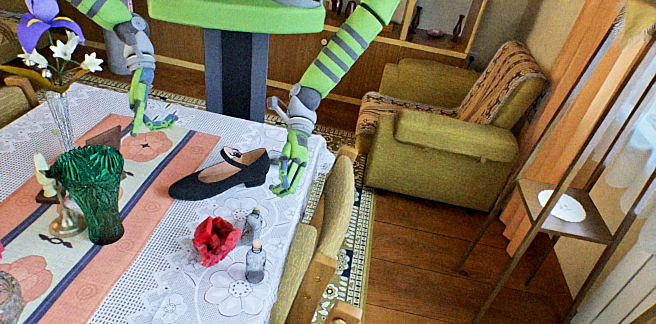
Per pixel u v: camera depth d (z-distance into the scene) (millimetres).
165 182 1033
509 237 2155
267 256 904
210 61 1601
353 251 1945
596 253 1706
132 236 887
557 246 2008
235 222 969
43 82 764
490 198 2169
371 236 2041
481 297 1865
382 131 2027
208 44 1560
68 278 786
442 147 1993
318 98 1022
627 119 1390
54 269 797
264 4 1266
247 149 1198
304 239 1353
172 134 1193
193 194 983
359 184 2350
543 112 2007
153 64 1023
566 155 1726
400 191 2223
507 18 3198
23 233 850
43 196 914
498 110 2046
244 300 811
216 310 787
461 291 1873
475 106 2332
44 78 742
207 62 1600
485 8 3178
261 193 1059
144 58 1001
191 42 3011
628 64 1468
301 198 1073
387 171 2158
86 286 779
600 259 1423
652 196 1308
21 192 934
